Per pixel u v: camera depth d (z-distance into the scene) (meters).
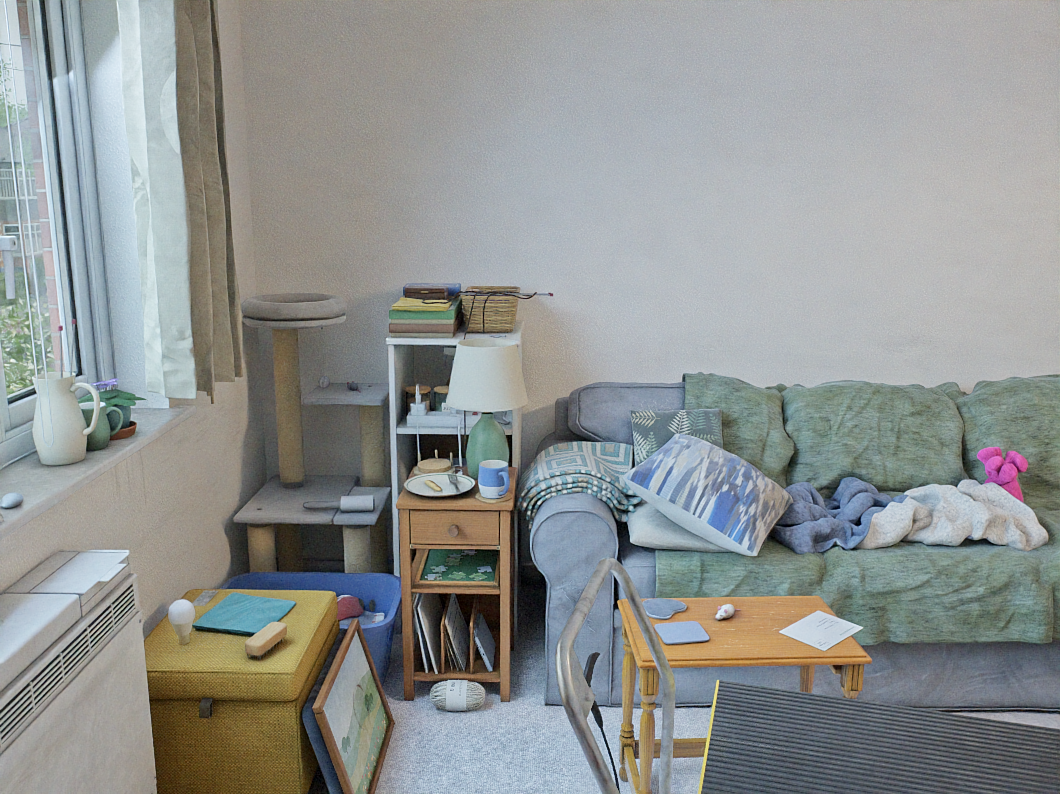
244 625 2.237
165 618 2.304
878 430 2.951
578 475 2.650
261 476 3.355
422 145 3.149
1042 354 3.260
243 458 3.153
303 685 2.137
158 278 2.247
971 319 3.239
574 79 3.093
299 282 3.259
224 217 2.419
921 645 2.589
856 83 3.077
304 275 3.253
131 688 1.916
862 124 3.105
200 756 2.118
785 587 2.499
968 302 3.226
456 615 2.811
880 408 2.977
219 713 2.093
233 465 3.053
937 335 3.253
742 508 2.462
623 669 2.251
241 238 3.110
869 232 3.181
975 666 2.598
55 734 1.620
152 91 2.156
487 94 3.109
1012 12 3.020
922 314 3.238
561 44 3.070
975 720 1.455
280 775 2.124
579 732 1.172
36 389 1.987
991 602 2.504
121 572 1.906
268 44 3.089
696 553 2.543
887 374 3.287
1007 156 3.118
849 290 3.225
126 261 2.443
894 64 3.062
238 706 2.088
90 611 1.775
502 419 3.034
